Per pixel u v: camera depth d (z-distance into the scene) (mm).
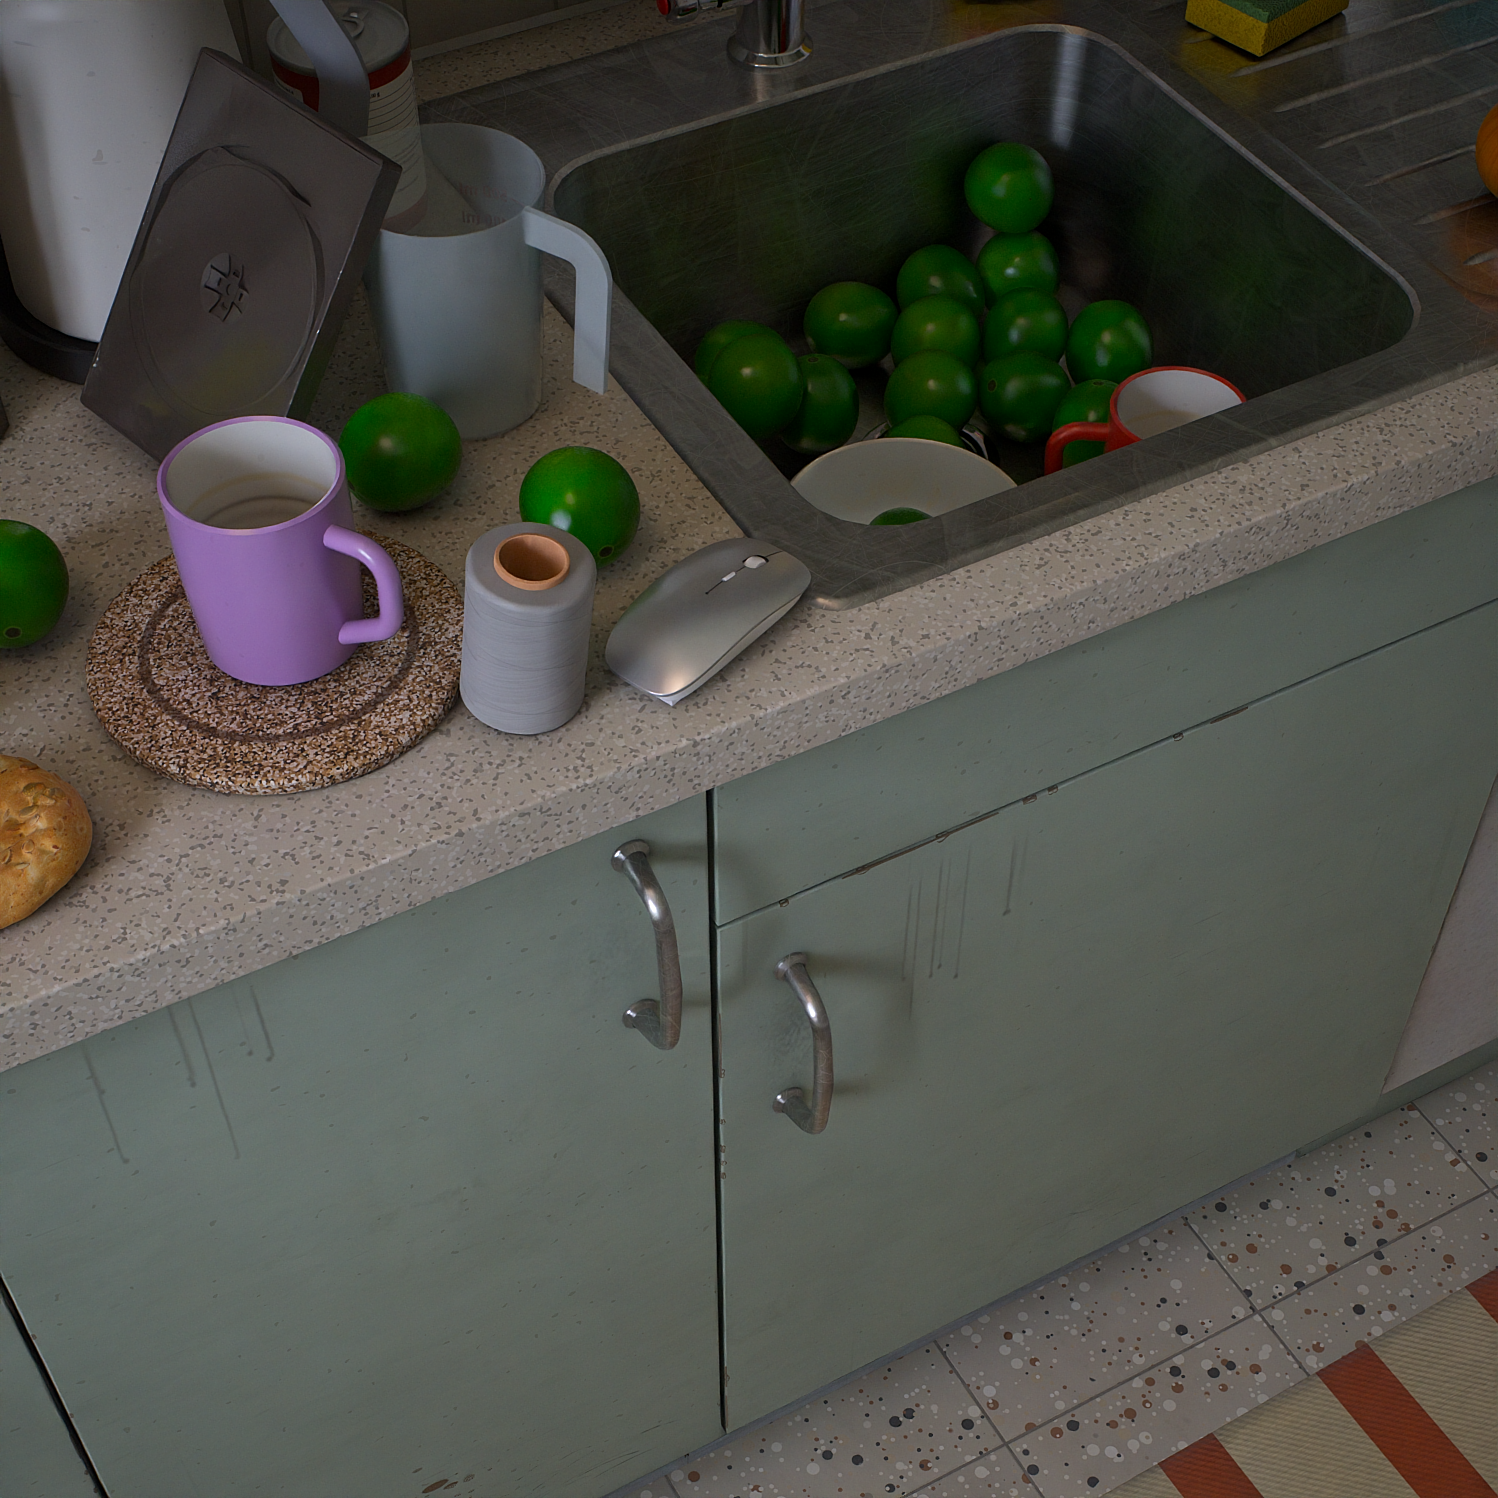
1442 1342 1912
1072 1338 1915
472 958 1150
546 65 1426
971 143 1496
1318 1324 1926
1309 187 1349
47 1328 1187
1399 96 1423
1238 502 1177
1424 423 1218
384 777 1051
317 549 1017
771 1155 1435
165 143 1144
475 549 1018
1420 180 1366
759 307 1497
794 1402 1862
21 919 990
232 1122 1145
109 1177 1127
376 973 1120
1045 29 1460
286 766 1041
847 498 1379
